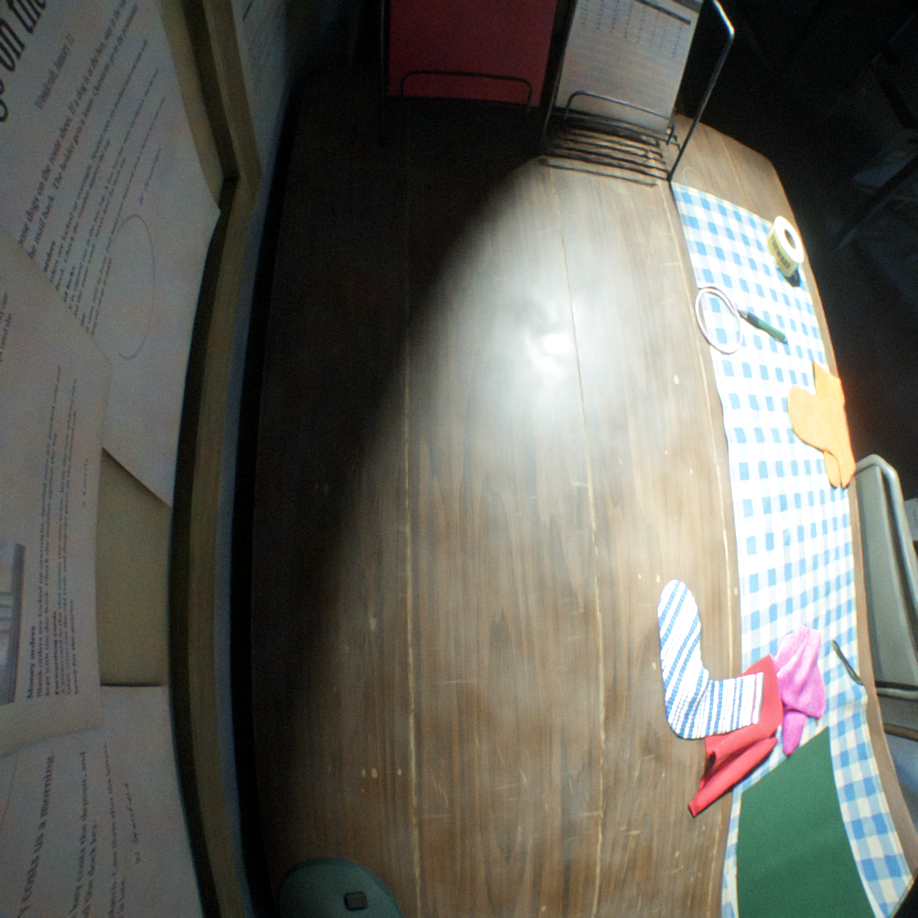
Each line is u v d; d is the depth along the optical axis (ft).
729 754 1.792
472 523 2.049
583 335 2.306
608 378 2.264
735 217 2.662
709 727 1.882
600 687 1.926
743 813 1.771
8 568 0.490
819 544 2.169
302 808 1.708
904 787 4.193
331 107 2.551
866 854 1.733
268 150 2.261
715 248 2.556
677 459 2.200
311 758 1.767
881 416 5.678
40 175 0.532
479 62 2.147
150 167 0.956
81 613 0.709
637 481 2.155
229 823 1.534
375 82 2.627
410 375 2.180
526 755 1.840
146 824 0.798
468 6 1.894
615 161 2.628
